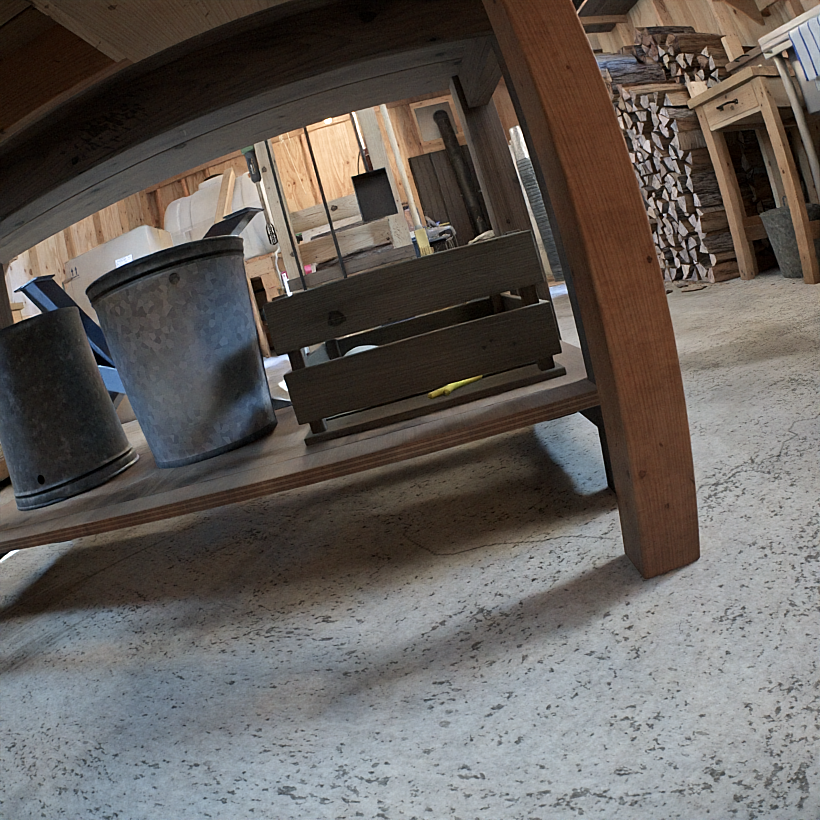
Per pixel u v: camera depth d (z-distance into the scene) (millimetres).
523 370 786
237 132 919
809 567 401
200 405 821
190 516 1077
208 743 399
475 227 5914
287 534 865
